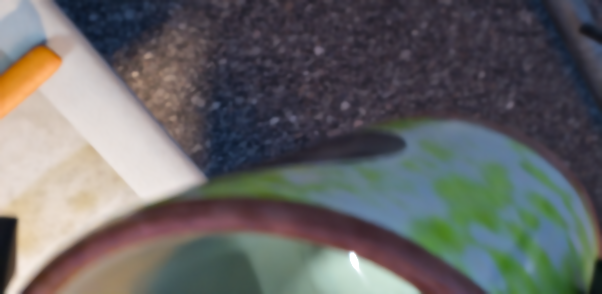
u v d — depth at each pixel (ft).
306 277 0.608
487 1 5.186
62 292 0.452
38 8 1.528
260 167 0.470
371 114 5.257
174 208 0.426
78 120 1.626
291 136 5.152
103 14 4.530
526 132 5.663
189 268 0.528
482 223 0.456
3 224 0.498
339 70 5.073
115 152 1.674
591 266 0.539
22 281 1.724
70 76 1.588
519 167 0.537
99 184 1.690
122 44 4.624
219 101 4.923
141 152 1.690
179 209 0.425
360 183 0.447
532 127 5.661
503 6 5.233
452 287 0.407
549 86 5.571
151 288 0.510
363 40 5.042
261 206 0.417
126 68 4.683
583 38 4.796
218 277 0.553
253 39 4.836
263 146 5.122
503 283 0.426
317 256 0.613
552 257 0.482
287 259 0.596
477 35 5.259
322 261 0.614
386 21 5.038
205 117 4.937
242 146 5.081
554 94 5.608
